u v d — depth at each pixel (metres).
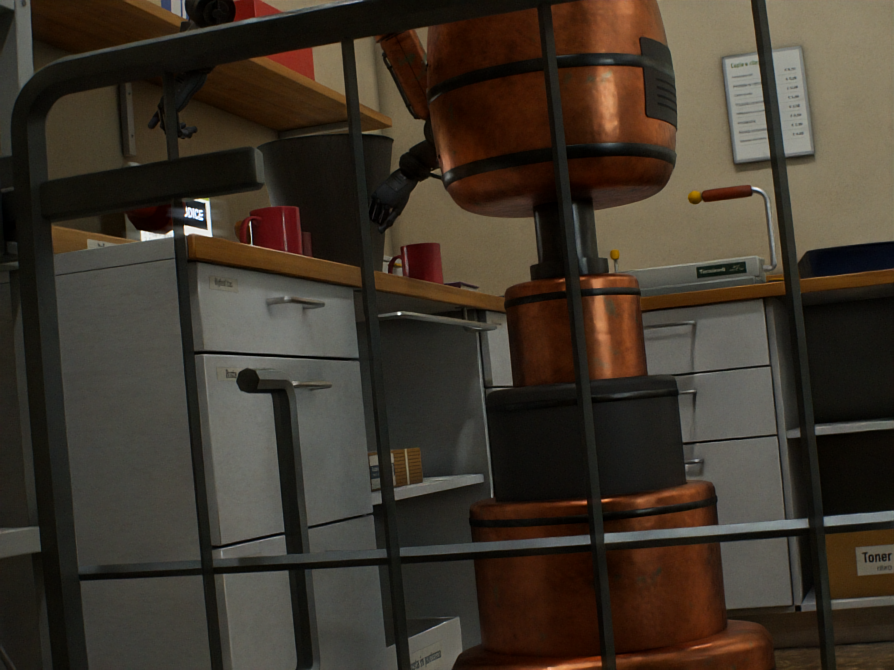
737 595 3.559
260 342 2.088
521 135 2.252
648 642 2.184
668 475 2.286
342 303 2.399
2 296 1.995
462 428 3.163
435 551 0.531
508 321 2.385
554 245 2.368
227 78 3.180
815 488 0.490
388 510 0.535
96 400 1.945
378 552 0.539
